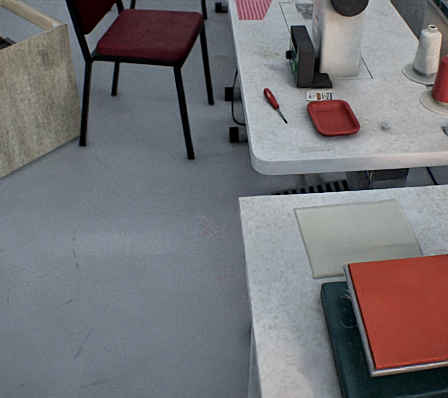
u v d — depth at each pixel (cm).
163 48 225.4
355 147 128.6
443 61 113.8
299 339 84.0
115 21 245.9
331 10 141.9
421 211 105.9
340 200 108.9
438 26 213.8
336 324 82.5
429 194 109.6
